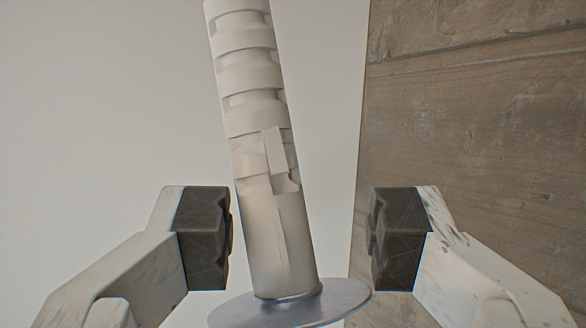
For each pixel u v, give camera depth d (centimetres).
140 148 35.7
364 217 41.3
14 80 32.0
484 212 27.3
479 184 27.8
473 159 28.3
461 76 29.5
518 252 24.8
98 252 35.5
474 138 28.3
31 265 33.9
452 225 8.5
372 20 40.6
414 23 34.5
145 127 35.6
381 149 38.8
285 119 9.5
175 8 35.2
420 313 33.0
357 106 41.9
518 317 6.6
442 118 31.2
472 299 7.8
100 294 7.1
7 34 31.4
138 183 36.0
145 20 34.6
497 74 26.5
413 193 9.4
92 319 6.6
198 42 36.2
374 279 9.5
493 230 26.6
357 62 41.4
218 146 37.8
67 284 7.2
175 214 8.9
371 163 40.3
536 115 23.9
